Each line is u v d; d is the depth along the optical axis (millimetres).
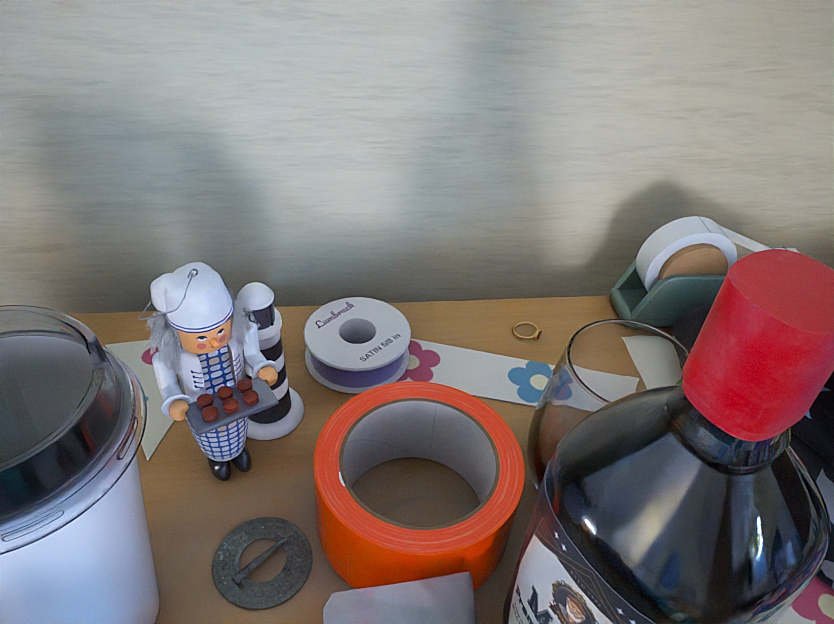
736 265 198
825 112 508
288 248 527
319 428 431
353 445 376
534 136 491
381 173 495
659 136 504
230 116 454
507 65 455
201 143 463
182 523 377
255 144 469
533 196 524
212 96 443
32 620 262
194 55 425
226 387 349
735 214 560
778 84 488
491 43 444
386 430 395
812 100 500
